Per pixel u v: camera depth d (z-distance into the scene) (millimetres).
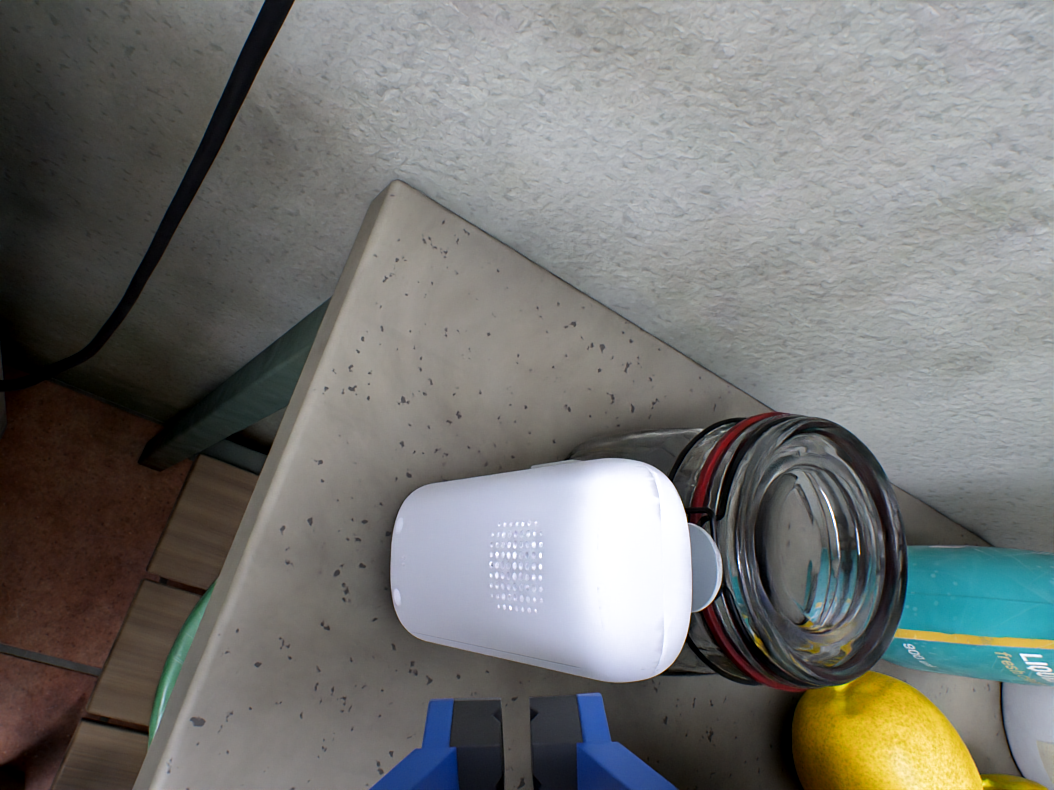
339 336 290
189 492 765
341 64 281
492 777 142
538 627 193
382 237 305
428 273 314
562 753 140
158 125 352
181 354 676
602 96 260
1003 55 206
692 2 217
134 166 393
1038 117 220
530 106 274
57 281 590
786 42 221
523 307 336
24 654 861
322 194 367
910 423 412
